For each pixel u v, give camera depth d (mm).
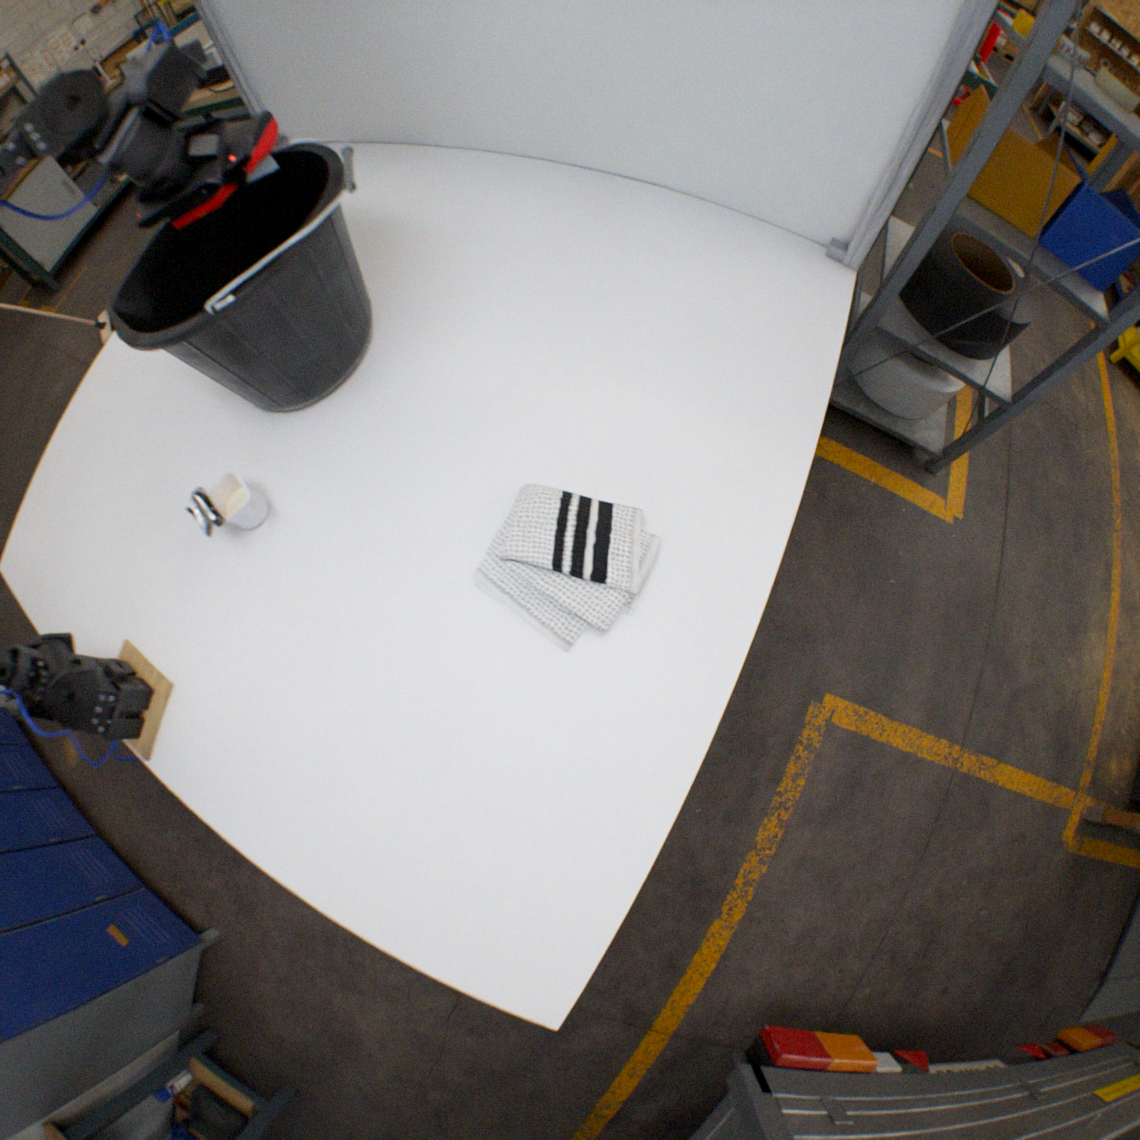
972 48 253
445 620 561
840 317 653
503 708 537
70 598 576
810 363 632
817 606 1350
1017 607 1326
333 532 588
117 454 635
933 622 1328
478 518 588
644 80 531
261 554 584
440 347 647
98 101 153
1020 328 875
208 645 557
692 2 380
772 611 1351
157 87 191
